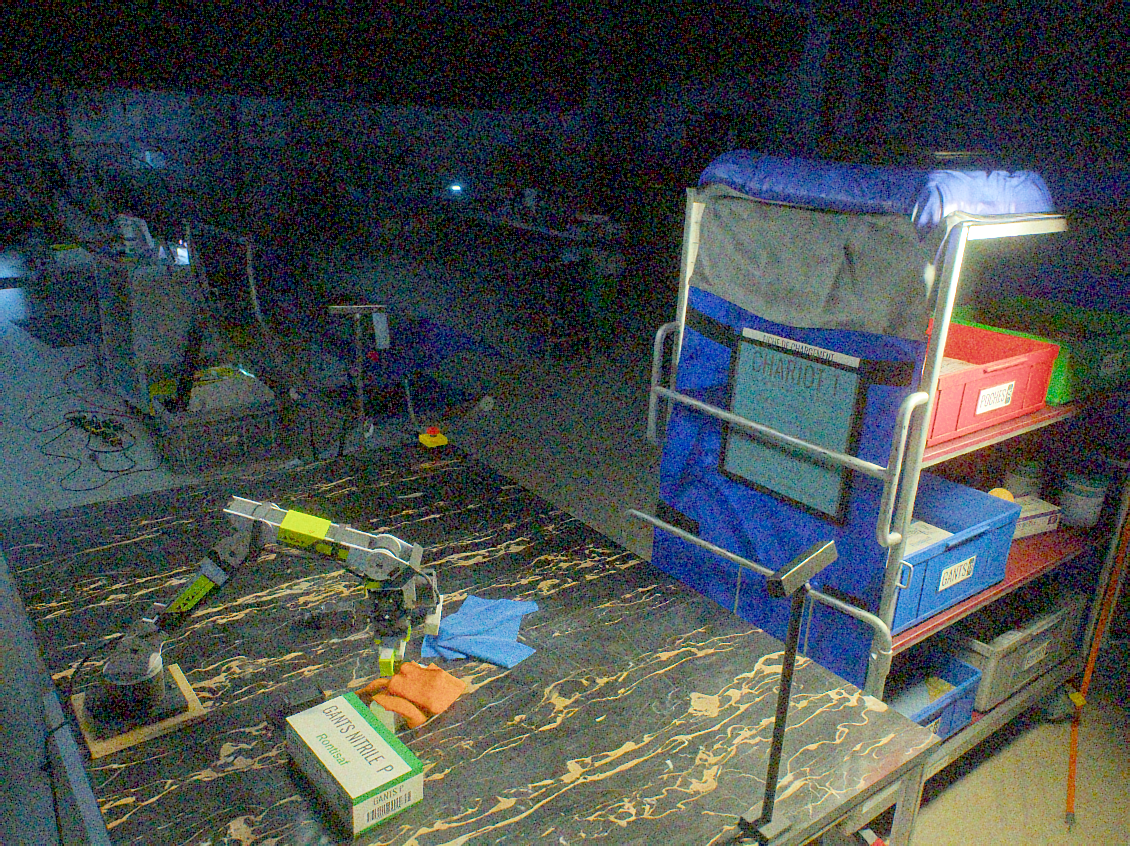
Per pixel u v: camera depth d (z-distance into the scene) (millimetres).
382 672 1573
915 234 1780
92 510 2440
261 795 1483
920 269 1791
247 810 1452
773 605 2286
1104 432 2834
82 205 7344
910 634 2166
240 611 2000
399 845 1398
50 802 2476
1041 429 2980
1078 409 2374
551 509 2585
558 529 2464
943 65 15873
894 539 1945
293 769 1543
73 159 11423
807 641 2166
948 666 2624
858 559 2063
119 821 1421
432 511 2533
